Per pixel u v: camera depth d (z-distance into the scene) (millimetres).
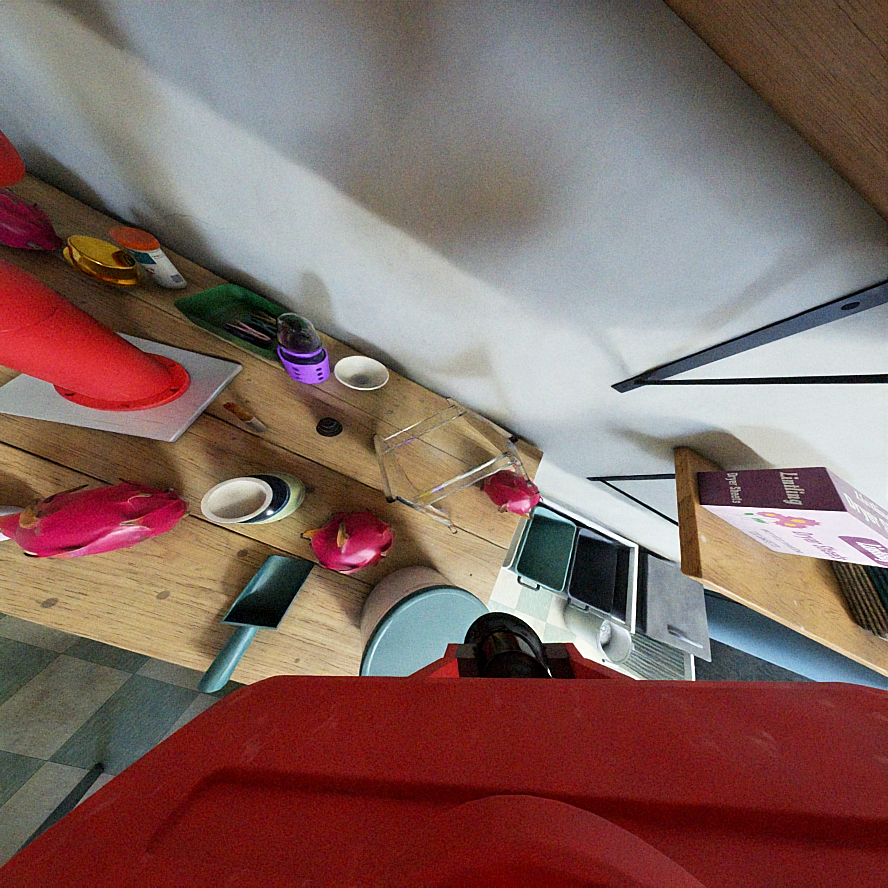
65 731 643
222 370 359
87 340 216
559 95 149
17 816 576
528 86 151
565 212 195
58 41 228
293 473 344
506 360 364
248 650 256
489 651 102
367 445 402
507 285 265
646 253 198
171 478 293
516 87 153
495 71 151
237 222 334
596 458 513
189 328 378
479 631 119
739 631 824
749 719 52
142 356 275
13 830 568
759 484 286
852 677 640
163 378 305
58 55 238
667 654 1085
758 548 322
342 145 213
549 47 137
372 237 277
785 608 288
